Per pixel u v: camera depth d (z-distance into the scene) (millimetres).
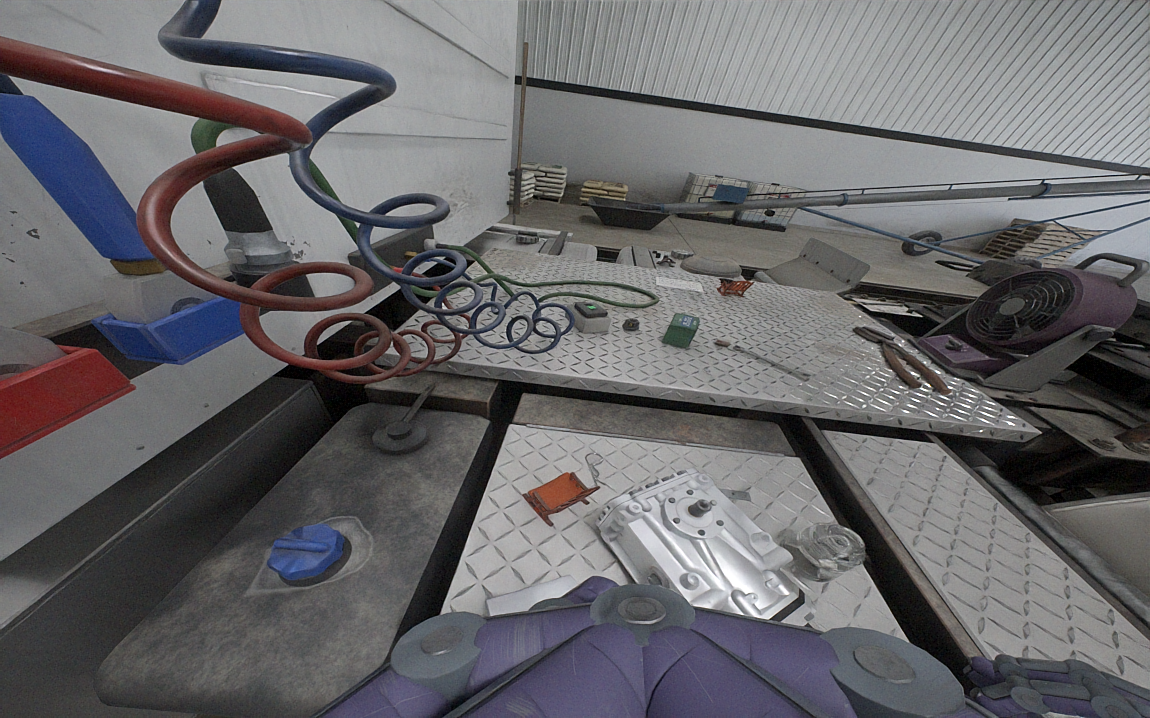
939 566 544
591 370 798
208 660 382
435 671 69
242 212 364
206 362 468
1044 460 941
